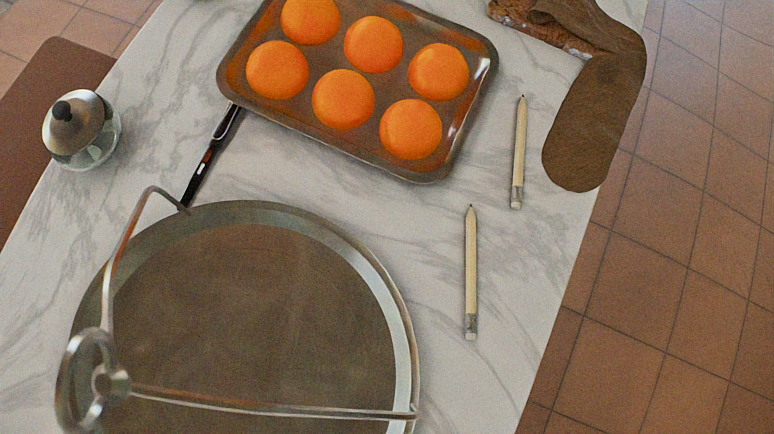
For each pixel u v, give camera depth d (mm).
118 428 456
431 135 543
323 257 520
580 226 553
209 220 516
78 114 478
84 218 520
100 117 486
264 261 515
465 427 483
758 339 1461
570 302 1463
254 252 518
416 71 572
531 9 600
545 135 585
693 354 1436
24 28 1640
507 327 515
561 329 1438
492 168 568
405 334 486
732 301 1495
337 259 521
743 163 1656
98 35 1640
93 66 1594
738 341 1455
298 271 514
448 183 559
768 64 1816
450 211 549
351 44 575
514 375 501
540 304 524
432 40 609
